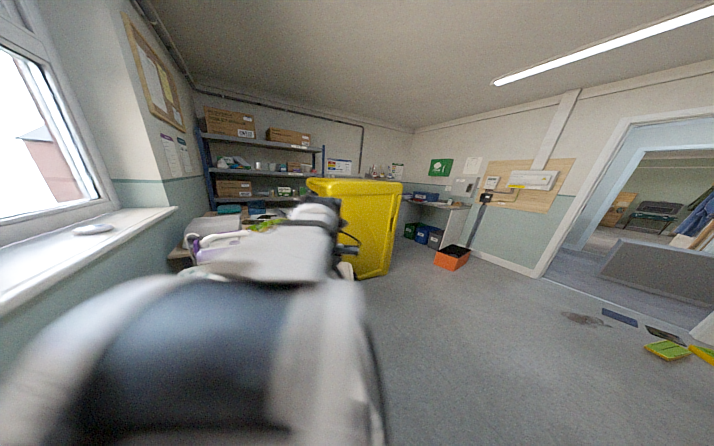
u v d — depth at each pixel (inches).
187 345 2.15
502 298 65.82
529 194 79.22
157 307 2.49
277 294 2.88
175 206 37.63
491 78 60.78
